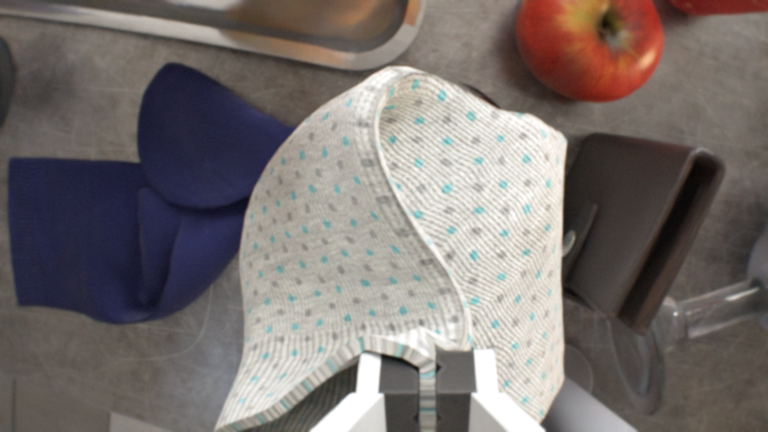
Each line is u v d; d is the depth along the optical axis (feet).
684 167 0.693
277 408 0.566
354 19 1.024
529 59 0.938
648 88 1.065
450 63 1.049
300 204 0.631
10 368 1.098
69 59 1.023
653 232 0.703
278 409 0.566
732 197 1.098
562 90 0.943
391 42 0.977
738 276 1.120
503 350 0.643
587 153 1.029
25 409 4.186
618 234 0.788
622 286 0.715
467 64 1.050
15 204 1.044
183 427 1.124
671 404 1.152
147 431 1.744
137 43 1.025
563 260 0.889
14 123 1.034
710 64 1.062
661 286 0.721
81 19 0.952
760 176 1.094
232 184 1.001
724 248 1.111
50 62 1.022
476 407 0.480
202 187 1.016
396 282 0.600
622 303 0.787
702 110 1.073
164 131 1.032
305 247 0.651
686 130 1.077
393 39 0.976
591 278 0.806
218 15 1.003
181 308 1.023
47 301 1.073
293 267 0.674
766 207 1.103
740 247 1.112
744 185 1.095
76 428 4.216
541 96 1.061
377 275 0.609
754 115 1.077
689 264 1.112
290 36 0.992
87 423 4.212
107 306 1.042
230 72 1.038
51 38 1.016
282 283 0.685
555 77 0.915
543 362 0.681
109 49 1.024
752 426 1.170
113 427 1.739
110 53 1.025
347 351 0.530
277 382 0.620
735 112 1.075
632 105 1.068
